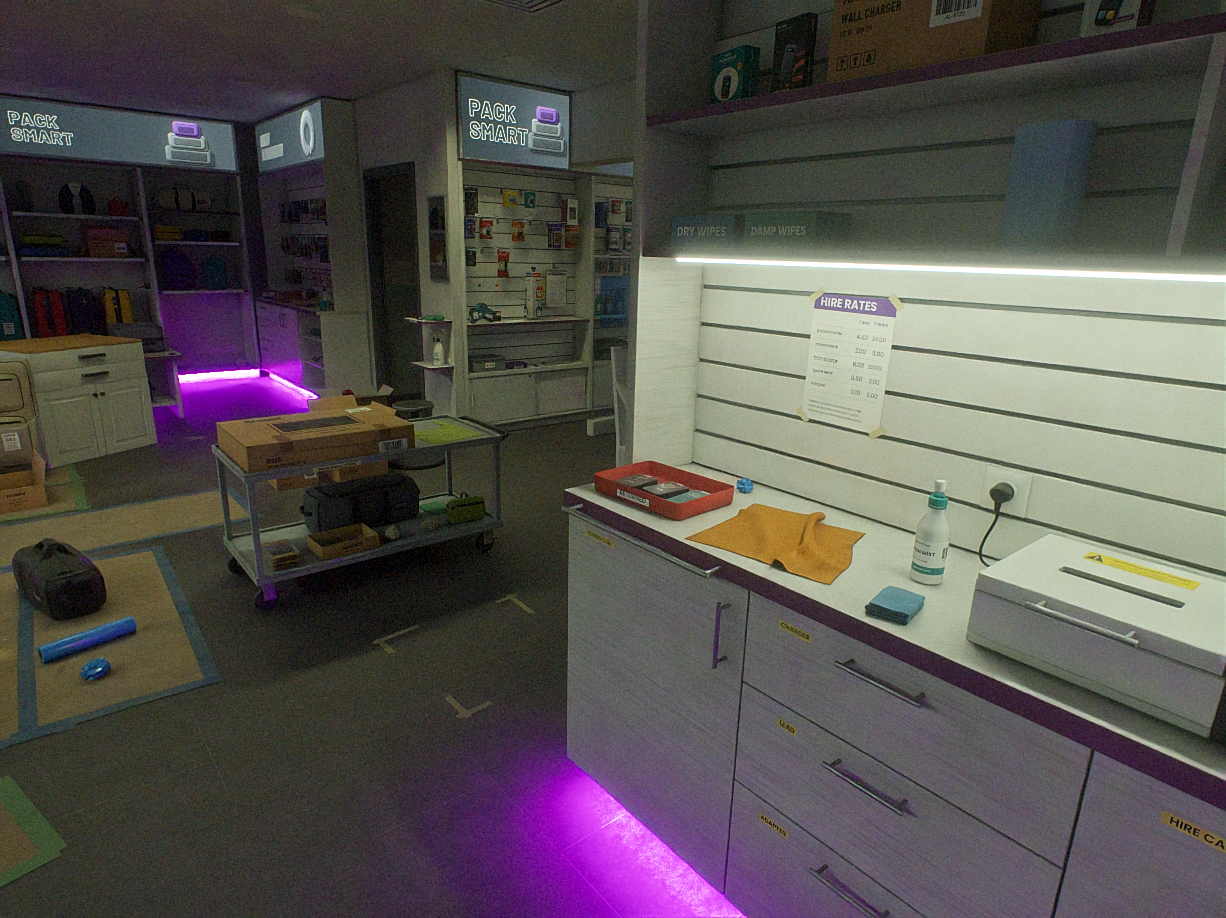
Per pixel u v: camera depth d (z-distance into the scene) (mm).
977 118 1376
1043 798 1044
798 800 1410
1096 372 1299
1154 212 1191
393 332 6999
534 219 6072
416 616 3042
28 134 6603
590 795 2067
